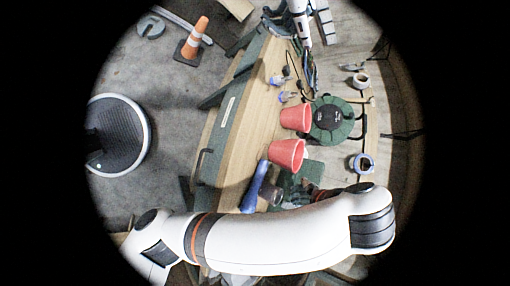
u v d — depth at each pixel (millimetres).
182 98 744
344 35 385
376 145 343
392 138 286
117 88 326
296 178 357
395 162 259
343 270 236
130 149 362
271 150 307
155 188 643
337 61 575
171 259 72
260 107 266
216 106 785
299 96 477
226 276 184
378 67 339
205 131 752
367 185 68
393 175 255
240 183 251
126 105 311
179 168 811
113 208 328
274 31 101
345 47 471
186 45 530
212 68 879
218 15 481
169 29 446
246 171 261
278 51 293
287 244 59
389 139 301
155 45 429
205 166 319
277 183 400
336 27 362
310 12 63
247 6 360
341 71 549
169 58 560
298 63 441
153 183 631
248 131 246
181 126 785
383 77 321
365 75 372
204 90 879
